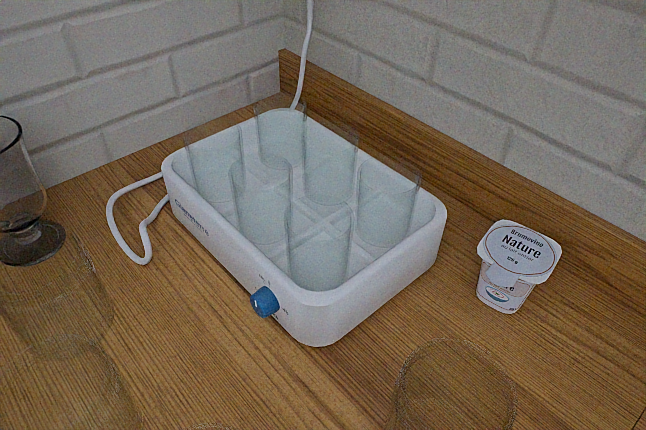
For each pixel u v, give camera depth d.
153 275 0.511
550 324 0.475
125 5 0.560
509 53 0.481
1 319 0.469
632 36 0.395
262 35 0.712
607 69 0.420
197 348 0.450
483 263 0.461
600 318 0.481
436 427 0.401
